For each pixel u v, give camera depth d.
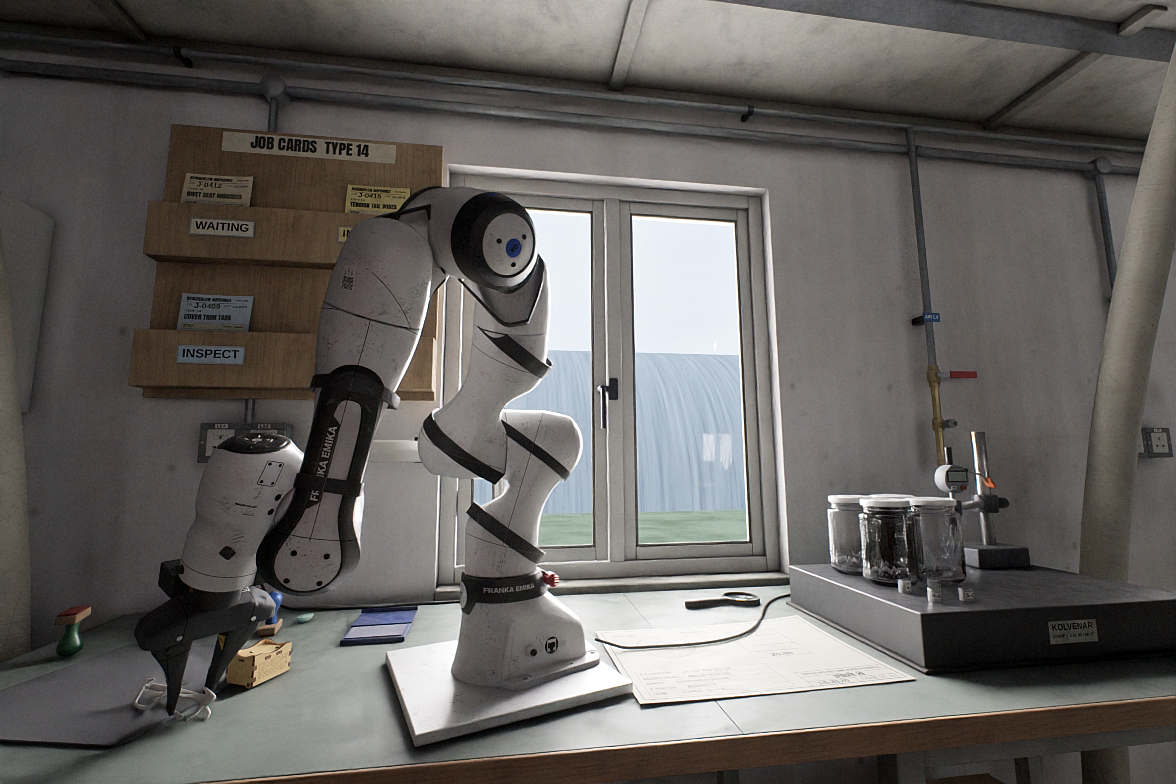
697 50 1.327
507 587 0.724
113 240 1.215
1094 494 1.275
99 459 1.151
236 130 1.229
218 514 0.562
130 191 1.234
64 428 1.149
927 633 0.776
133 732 0.603
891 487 1.432
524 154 1.397
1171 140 1.138
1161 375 1.621
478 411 0.723
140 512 1.150
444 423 0.739
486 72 1.388
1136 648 0.826
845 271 1.499
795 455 1.402
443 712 0.621
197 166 1.204
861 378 1.462
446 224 0.569
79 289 1.190
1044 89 1.441
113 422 1.165
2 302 0.895
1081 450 1.541
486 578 0.726
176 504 1.163
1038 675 0.756
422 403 1.272
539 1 1.183
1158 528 1.546
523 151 1.398
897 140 1.587
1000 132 1.623
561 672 0.723
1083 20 1.236
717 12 1.215
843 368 1.458
